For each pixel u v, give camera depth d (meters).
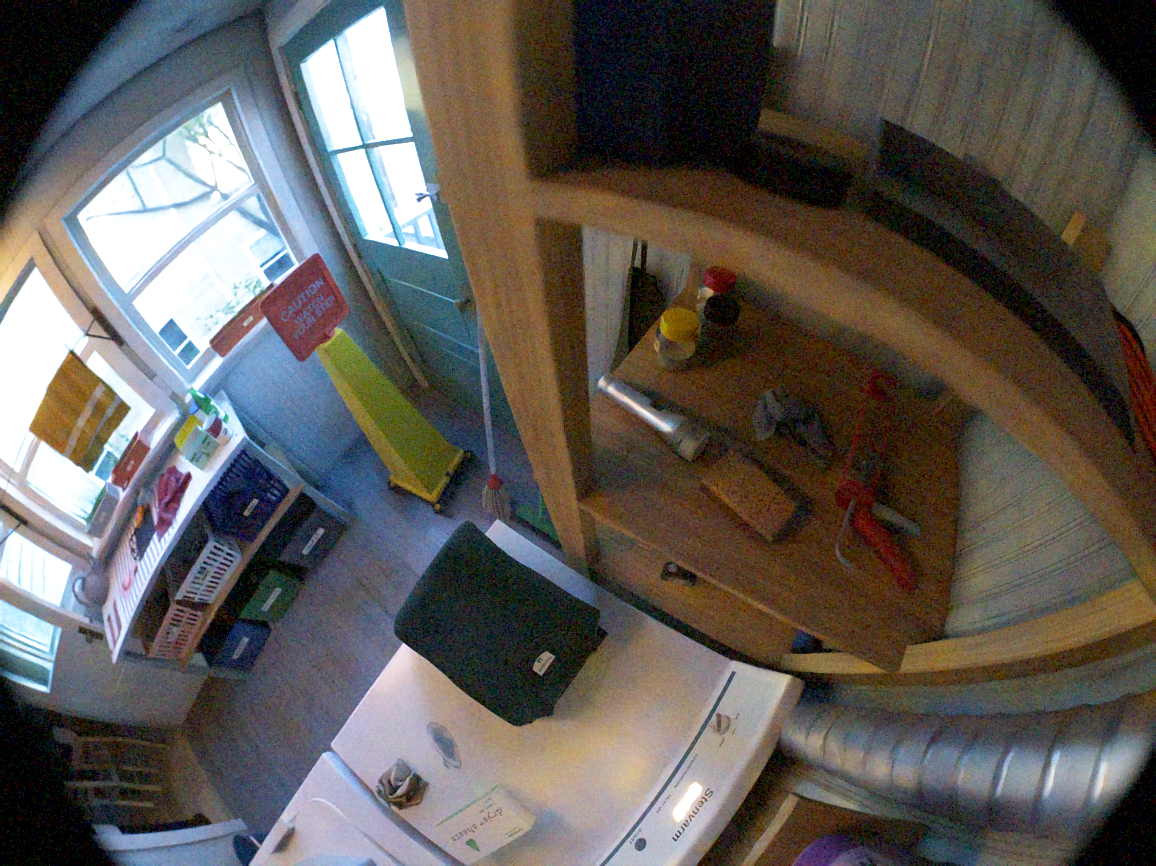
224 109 0.509
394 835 0.392
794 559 0.380
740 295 0.625
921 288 0.091
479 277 0.197
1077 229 0.124
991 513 0.311
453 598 0.594
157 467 0.855
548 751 0.526
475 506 1.768
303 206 1.051
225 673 1.031
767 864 0.148
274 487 1.177
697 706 0.565
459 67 0.090
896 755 0.185
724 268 0.115
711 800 0.366
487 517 1.738
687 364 0.537
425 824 0.420
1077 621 0.090
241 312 1.048
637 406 0.461
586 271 0.794
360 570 1.577
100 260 0.363
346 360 1.023
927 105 0.198
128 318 0.566
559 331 0.211
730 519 0.410
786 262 0.100
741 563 0.382
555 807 0.463
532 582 0.600
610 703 0.576
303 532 1.398
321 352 0.961
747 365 0.537
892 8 0.118
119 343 0.544
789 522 0.404
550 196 0.128
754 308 0.614
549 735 0.543
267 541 1.344
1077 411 0.064
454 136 0.121
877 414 0.487
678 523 0.410
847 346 0.560
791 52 0.252
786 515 0.380
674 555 0.390
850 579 0.361
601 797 0.475
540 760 0.516
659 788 0.463
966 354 0.077
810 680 0.544
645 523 0.411
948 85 0.155
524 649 0.563
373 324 1.737
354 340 1.674
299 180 0.963
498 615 0.586
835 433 0.469
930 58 0.143
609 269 0.754
